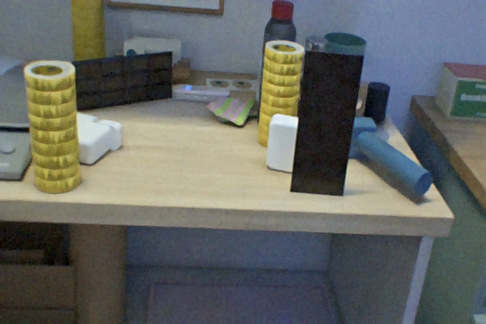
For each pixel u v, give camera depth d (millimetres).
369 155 812
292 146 776
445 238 1005
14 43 1066
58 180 691
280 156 785
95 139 756
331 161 734
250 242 1256
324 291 1227
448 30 1114
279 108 824
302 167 737
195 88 979
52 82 641
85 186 719
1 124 748
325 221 726
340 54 680
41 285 992
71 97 666
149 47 1017
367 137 818
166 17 1066
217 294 1188
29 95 653
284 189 756
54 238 1188
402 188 787
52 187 693
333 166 736
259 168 798
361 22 1096
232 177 770
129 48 1014
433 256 1052
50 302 1006
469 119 1074
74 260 976
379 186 786
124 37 1076
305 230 730
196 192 730
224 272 1263
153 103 954
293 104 829
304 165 736
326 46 1023
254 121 930
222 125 906
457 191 966
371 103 958
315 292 1221
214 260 1269
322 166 737
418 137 1143
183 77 1023
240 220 717
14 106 793
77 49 974
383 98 951
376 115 962
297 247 1270
